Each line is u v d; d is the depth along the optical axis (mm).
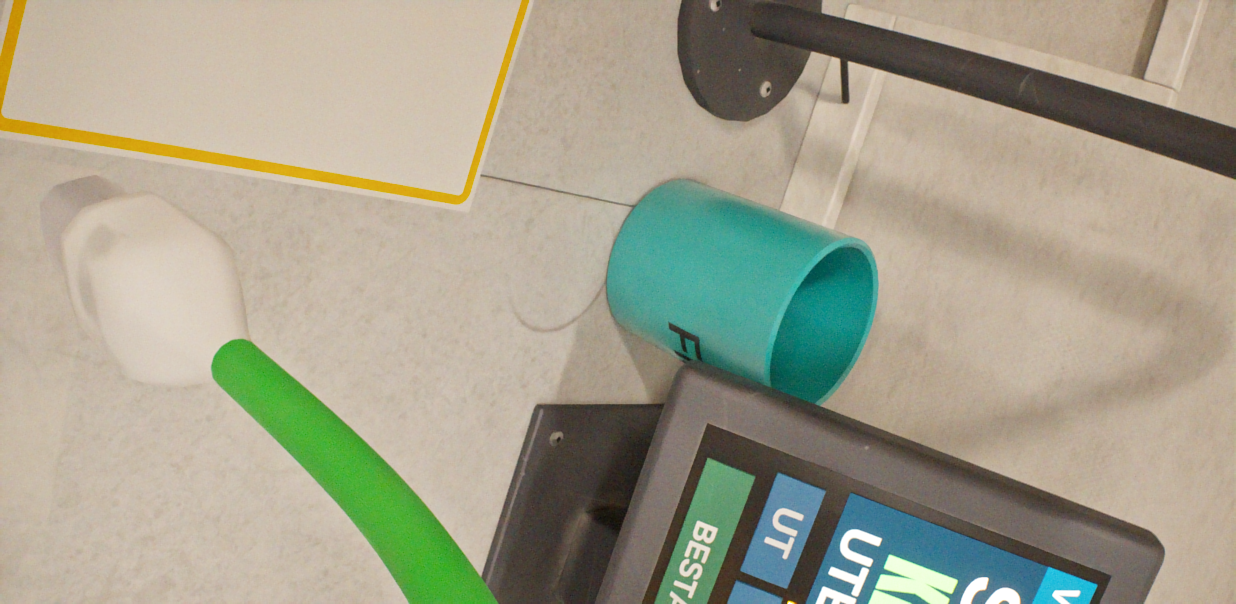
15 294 303
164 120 318
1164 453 447
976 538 379
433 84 386
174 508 372
